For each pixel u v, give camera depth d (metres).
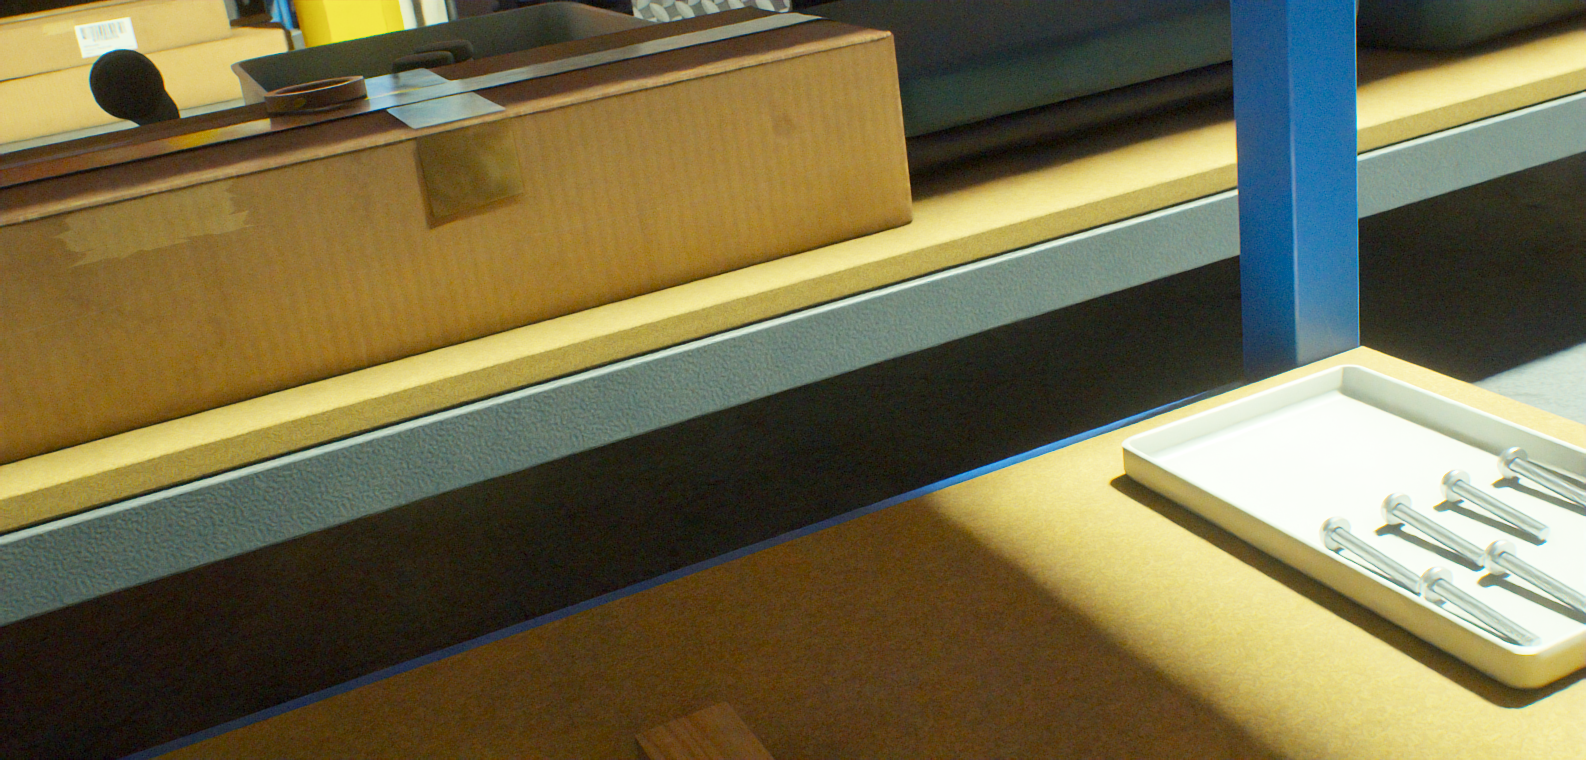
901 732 0.512
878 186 0.902
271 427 0.746
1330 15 0.705
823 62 0.867
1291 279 0.739
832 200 0.891
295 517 0.757
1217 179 0.958
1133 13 1.060
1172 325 1.317
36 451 0.741
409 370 0.790
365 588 1.052
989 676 0.536
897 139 0.900
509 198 0.809
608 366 0.813
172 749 0.592
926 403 1.227
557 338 0.807
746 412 1.257
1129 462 0.655
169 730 0.914
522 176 0.809
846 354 0.869
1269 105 0.721
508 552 1.075
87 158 0.818
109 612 1.068
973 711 0.518
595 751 0.524
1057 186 0.956
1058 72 1.013
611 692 0.557
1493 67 1.101
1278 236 0.739
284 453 0.752
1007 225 0.899
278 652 0.985
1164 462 0.666
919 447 1.151
